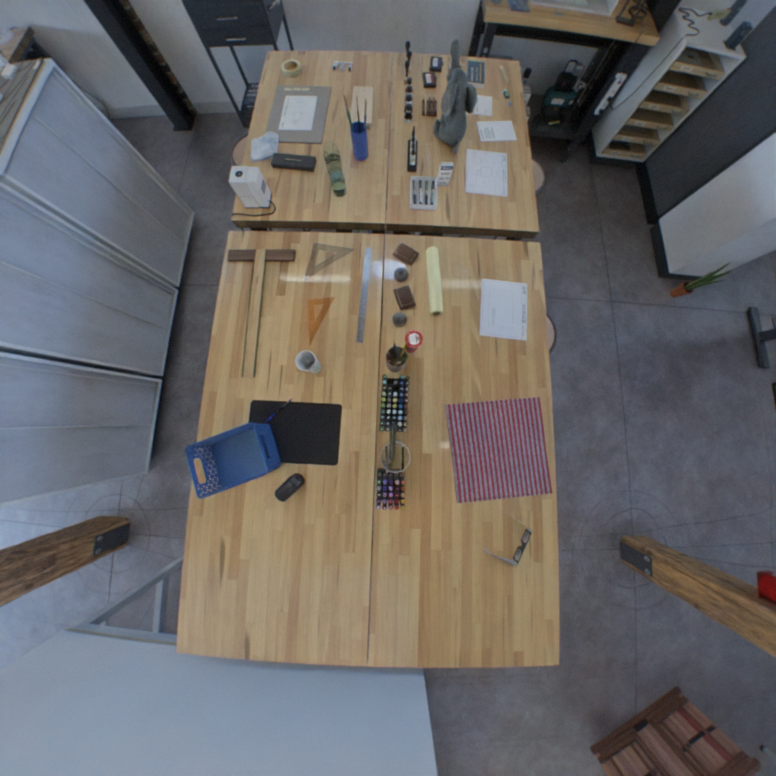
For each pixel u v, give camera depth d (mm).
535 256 986
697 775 1189
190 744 660
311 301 943
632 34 1319
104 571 1657
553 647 781
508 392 903
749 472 1821
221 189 2115
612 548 1731
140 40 1664
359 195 1015
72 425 1253
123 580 1652
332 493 845
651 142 1940
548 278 2030
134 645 957
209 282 1984
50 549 1254
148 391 1699
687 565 1343
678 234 1874
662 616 1664
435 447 872
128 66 1849
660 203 2003
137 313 1593
